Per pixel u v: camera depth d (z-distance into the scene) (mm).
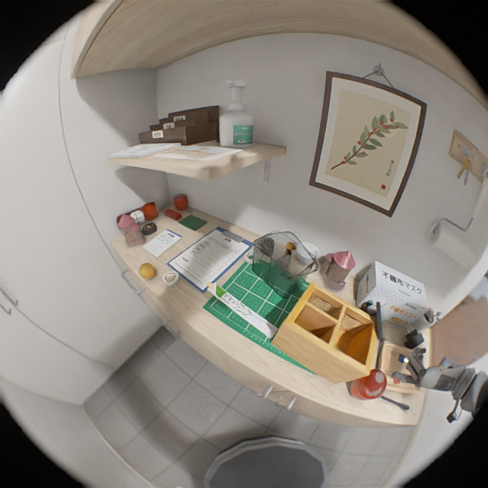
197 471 379
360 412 185
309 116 294
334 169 323
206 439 586
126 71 293
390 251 347
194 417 697
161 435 553
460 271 205
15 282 218
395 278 325
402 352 254
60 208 356
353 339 296
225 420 701
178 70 350
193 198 696
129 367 878
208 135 400
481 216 115
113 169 486
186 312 373
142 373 868
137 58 221
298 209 456
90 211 470
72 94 195
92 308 583
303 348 245
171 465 381
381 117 196
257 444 460
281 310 384
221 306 389
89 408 517
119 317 749
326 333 276
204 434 613
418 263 302
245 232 607
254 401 806
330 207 396
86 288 538
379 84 153
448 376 79
